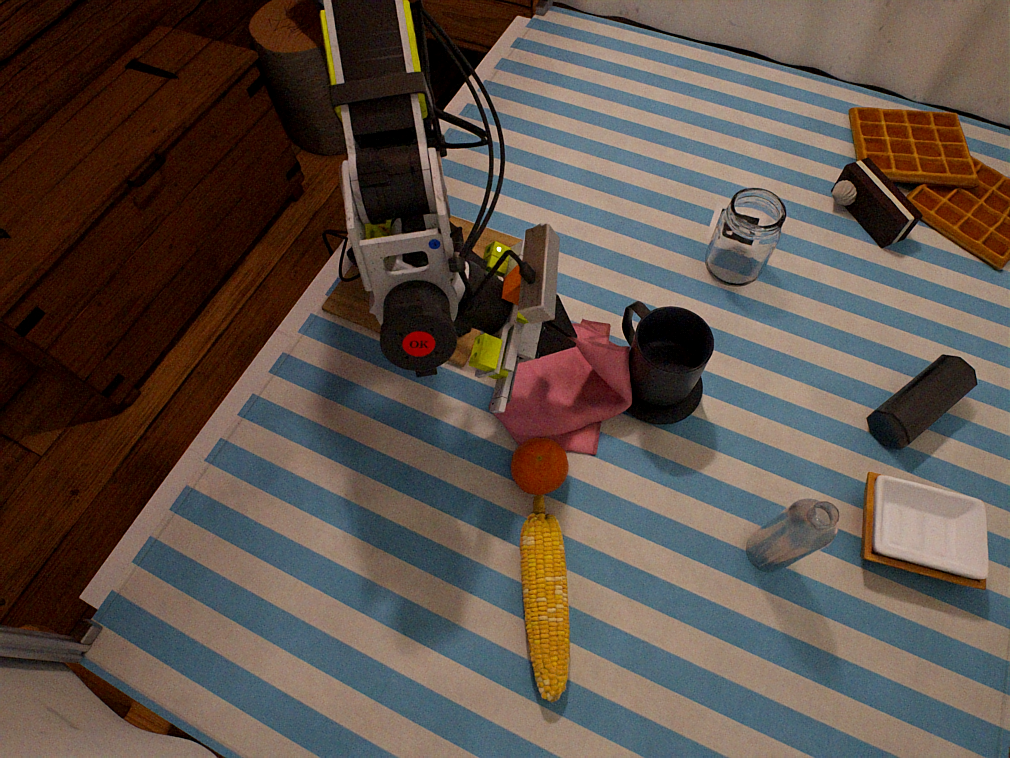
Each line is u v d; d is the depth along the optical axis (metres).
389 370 0.771
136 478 1.624
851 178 0.853
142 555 0.666
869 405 0.736
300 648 0.620
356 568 0.657
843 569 0.646
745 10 1.007
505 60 1.058
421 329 0.484
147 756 0.488
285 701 0.597
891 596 0.632
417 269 0.509
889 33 0.937
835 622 0.622
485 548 0.665
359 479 0.704
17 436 1.688
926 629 0.616
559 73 1.038
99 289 1.484
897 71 0.979
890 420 0.679
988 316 0.794
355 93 0.483
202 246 1.749
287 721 0.588
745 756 0.567
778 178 0.915
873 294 0.813
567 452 0.715
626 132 0.967
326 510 0.687
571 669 0.607
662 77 1.030
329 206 2.071
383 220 0.504
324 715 0.590
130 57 1.653
